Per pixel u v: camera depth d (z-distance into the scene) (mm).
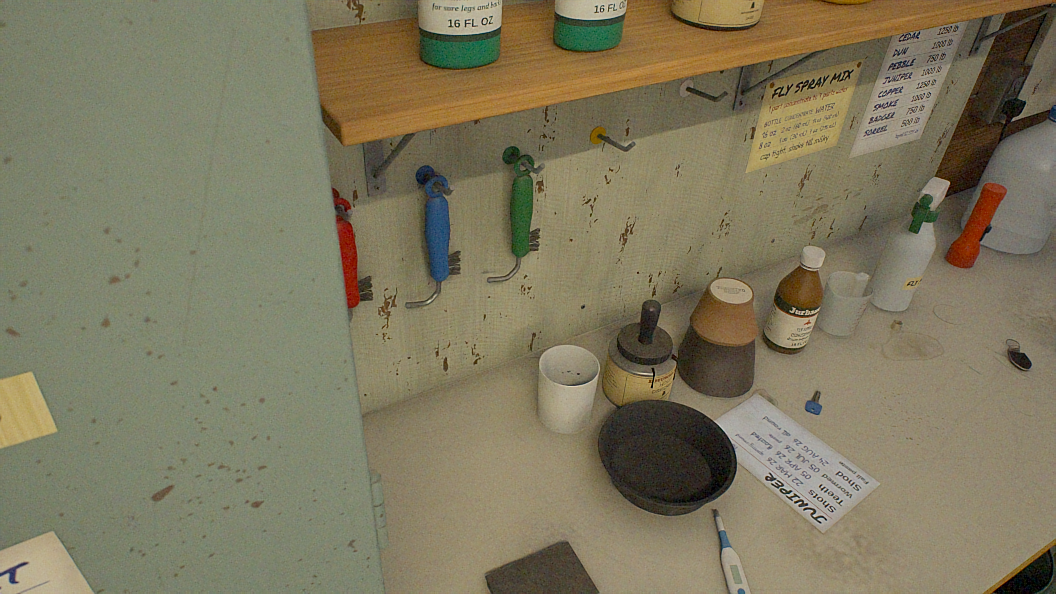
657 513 908
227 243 268
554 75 634
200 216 257
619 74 649
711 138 1078
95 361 267
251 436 325
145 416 291
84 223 238
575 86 631
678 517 915
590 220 1042
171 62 225
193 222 257
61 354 259
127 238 248
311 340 312
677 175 1085
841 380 1124
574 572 832
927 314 1264
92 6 207
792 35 748
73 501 296
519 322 1086
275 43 238
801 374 1131
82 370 266
